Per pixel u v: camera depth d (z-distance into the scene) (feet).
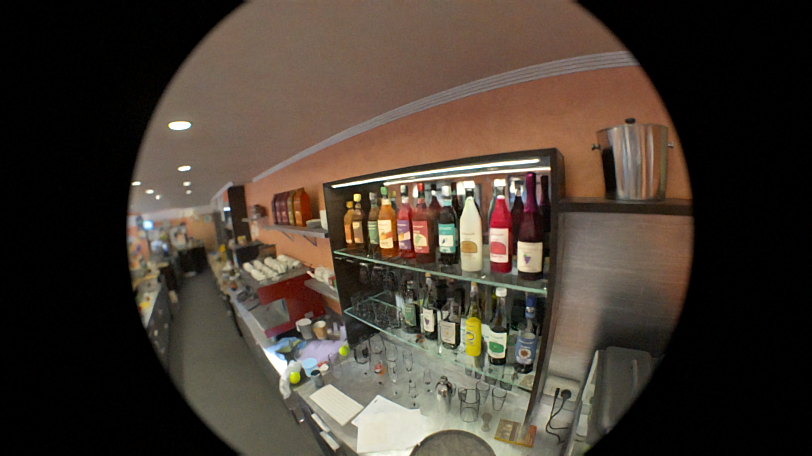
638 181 1.332
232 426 4.819
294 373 3.812
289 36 1.396
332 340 5.251
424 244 2.971
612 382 1.256
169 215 23.352
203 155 4.085
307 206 5.467
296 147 5.173
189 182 6.880
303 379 3.919
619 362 1.418
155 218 21.864
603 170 1.631
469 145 2.926
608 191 1.603
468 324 2.756
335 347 4.966
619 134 1.361
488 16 1.368
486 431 2.647
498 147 2.685
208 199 16.994
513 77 2.317
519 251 2.216
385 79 2.429
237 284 8.850
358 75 2.260
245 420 5.168
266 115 2.907
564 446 1.777
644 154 1.253
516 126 2.489
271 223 8.705
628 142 1.317
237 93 2.066
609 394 1.168
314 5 1.126
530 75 2.191
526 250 2.128
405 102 3.219
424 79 2.503
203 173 5.947
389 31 1.553
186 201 14.589
